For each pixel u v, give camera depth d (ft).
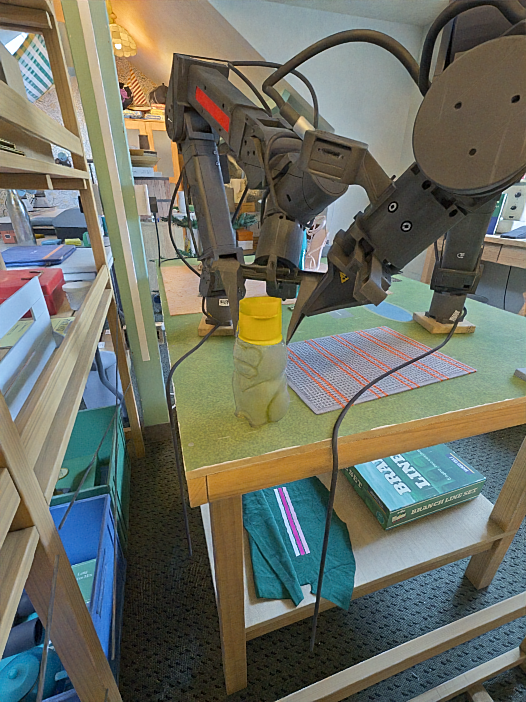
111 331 3.597
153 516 3.634
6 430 0.933
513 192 6.320
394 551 2.510
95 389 4.995
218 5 7.926
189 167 1.936
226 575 1.786
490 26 0.641
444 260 1.947
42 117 1.784
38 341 1.869
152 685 2.429
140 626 2.742
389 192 0.823
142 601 2.902
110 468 3.041
